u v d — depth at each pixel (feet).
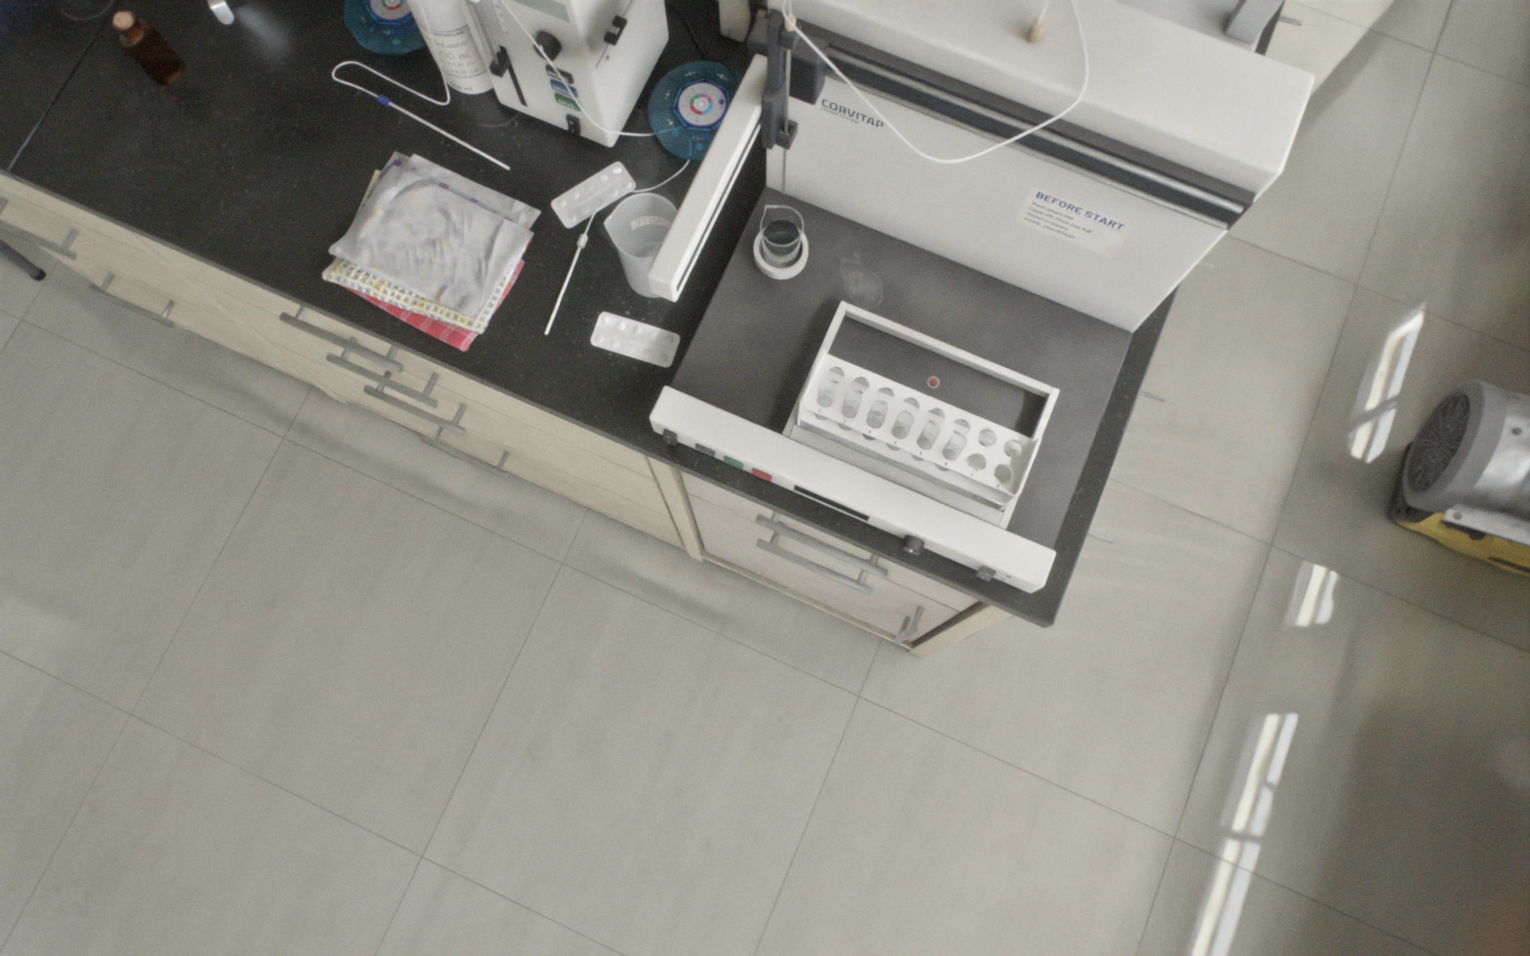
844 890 5.723
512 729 5.921
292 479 6.255
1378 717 5.926
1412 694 5.954
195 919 5.696
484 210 3.499
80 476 6.262
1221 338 6.442
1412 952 5.646
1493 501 5.305
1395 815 5.806
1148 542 6.155
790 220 3.425
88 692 5.973
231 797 5.841
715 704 5.950
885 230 3.400
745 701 5.954
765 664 6.001
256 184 3.569
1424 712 5.931
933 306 3.356
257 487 6.244
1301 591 6.088
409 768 5.874
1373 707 5.938
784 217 3.428
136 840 5.790
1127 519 6.187
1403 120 6.776
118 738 5.917
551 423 4.109
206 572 6.129
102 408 6.358
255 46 3.690
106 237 4.487
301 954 5.655
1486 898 5.707
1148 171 2.512
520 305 3.466
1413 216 6.623
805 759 5.881
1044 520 3.197
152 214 3.545
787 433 3.213
